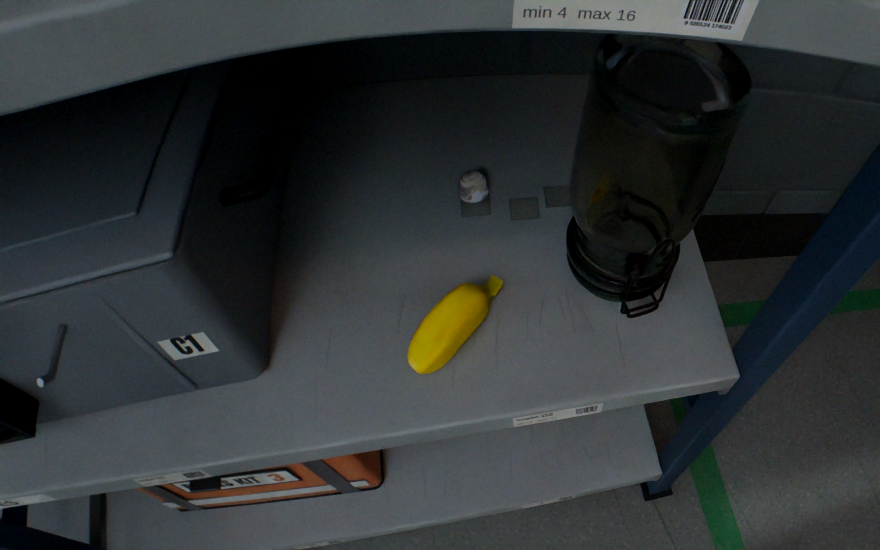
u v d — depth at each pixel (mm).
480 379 380
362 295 363
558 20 132
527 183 471
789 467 988
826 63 719
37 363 143
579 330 432
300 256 349
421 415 350
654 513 854
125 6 54
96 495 362
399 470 599
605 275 408
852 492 1017
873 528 1000
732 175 887
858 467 1046
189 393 265
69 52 50
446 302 359
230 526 458
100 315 160
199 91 198
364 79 462
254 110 270
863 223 308
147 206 164
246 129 259
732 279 1123
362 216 387
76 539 315
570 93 541
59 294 127
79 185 139
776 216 1046
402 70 479
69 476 183
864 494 1025
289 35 93
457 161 449
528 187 469
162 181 172
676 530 856
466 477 635
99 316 160
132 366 205
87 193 141
